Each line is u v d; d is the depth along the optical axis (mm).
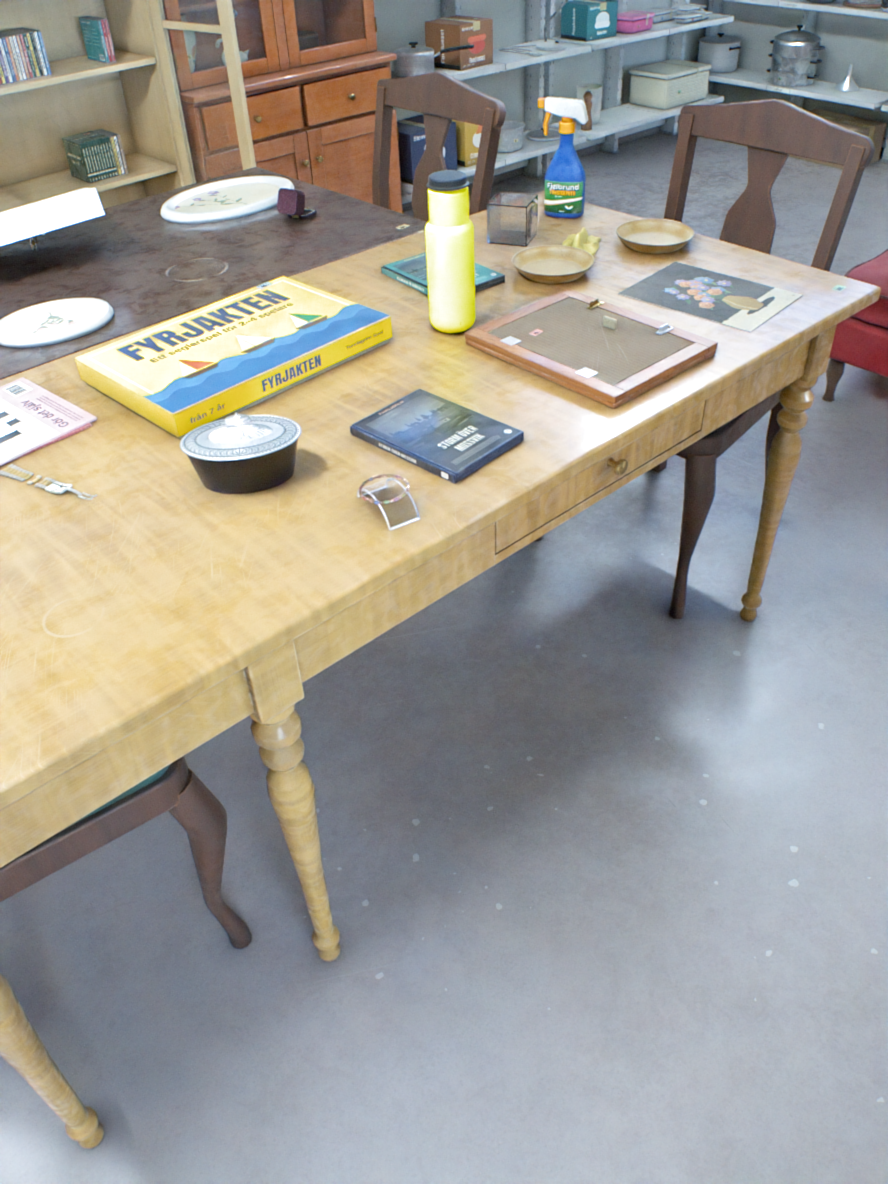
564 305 1499
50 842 1126
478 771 1759
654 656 1977
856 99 4402
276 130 3241
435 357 1414
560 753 1784
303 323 1427
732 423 1822
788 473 1784
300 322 1430
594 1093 1301
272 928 1523
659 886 1554
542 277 1597
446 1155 1246
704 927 1492
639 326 1428
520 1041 1363
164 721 980
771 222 1920
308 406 1312
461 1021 1391
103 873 1615
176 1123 1289
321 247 1837
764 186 1906
